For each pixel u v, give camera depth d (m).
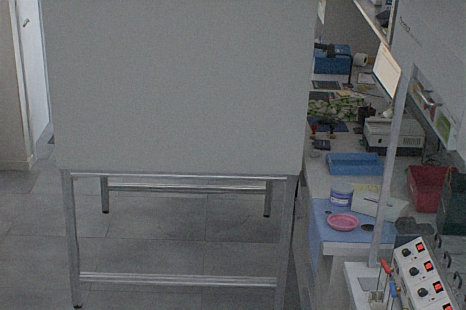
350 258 2.835
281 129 3.323
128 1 3.036
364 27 5.003
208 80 3.209
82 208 4.941
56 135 3.367
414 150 3.569
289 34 3.092
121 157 3.418
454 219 2.786
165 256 4.411
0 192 5.133
